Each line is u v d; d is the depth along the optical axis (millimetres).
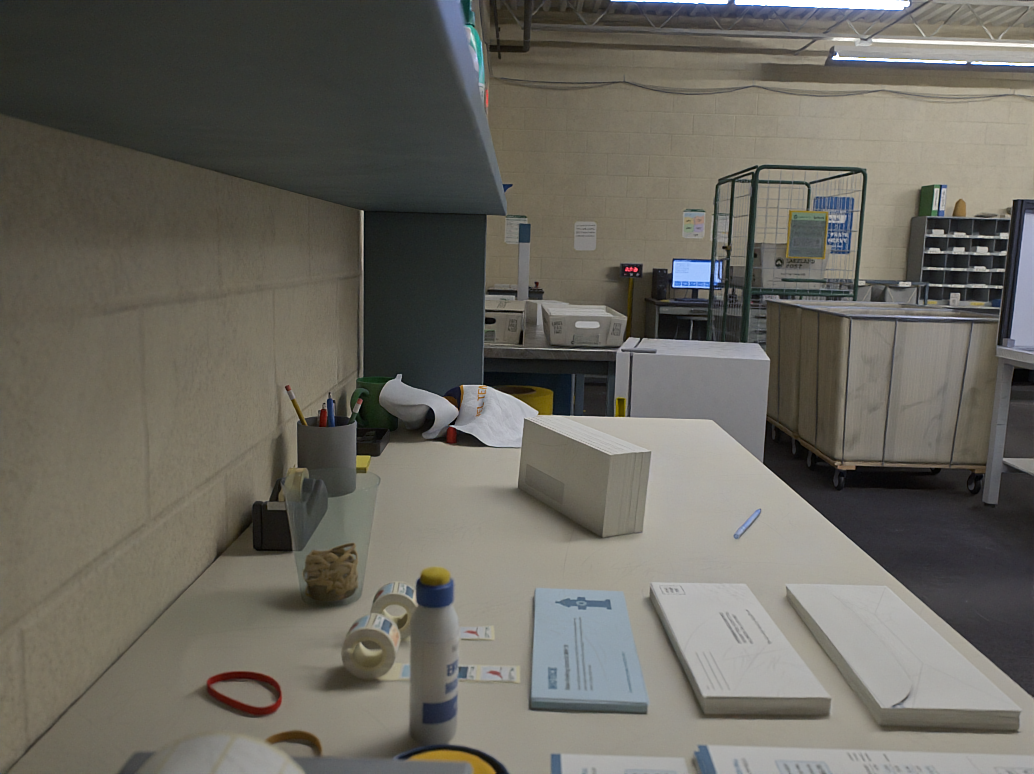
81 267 638
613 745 604
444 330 1755
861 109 8149
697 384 2531
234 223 978
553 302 4150
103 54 341
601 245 8320
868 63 7454
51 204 595
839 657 725
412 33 293
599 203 8260
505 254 8325
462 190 1056
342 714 634
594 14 7999
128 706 636
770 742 614
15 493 561
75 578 642
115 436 700
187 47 325
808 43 7728
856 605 825
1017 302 3973
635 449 1065
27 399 572
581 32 8022
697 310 7667
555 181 8225
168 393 805
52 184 596
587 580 908
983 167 8240
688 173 8225
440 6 270
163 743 591
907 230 8324
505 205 1605
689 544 1032
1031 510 4037
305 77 376
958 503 4119
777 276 5608
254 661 710
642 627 798
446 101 426
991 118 8172
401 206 1504
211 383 919
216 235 921
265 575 896
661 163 8208
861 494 4227
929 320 4064
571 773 569
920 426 4143
